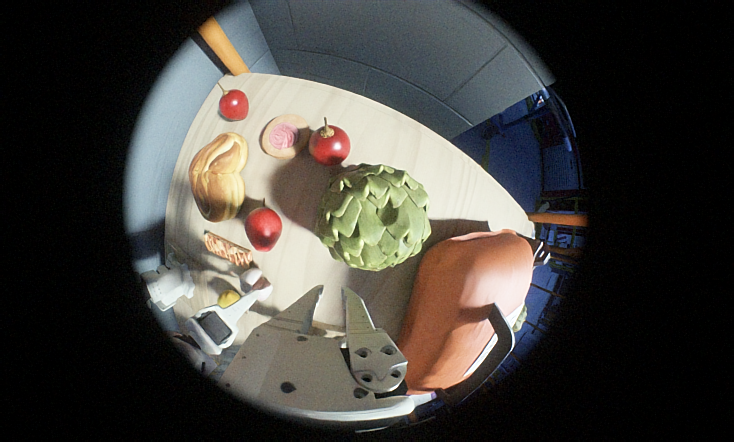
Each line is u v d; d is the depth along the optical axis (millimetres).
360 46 211
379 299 199
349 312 69
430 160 209
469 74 167
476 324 90
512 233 171
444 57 163
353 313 69
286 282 185
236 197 158
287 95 188
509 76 110
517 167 869
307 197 191
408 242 94
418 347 124
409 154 206
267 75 187
